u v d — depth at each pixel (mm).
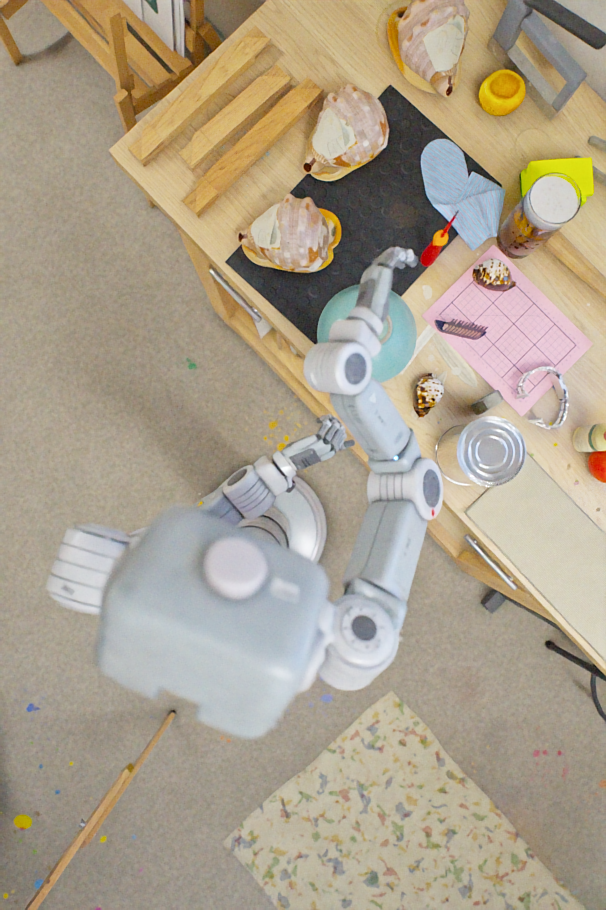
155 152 902
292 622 363
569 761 1762
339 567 1781
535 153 912
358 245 901
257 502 752
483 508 887
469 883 1746
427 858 1748
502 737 1764
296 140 911
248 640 343
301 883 1743
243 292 907
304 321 896
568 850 1752
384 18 919
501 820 1753
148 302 1809
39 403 1795
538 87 893
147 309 1808
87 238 1815
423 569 1782
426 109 914
